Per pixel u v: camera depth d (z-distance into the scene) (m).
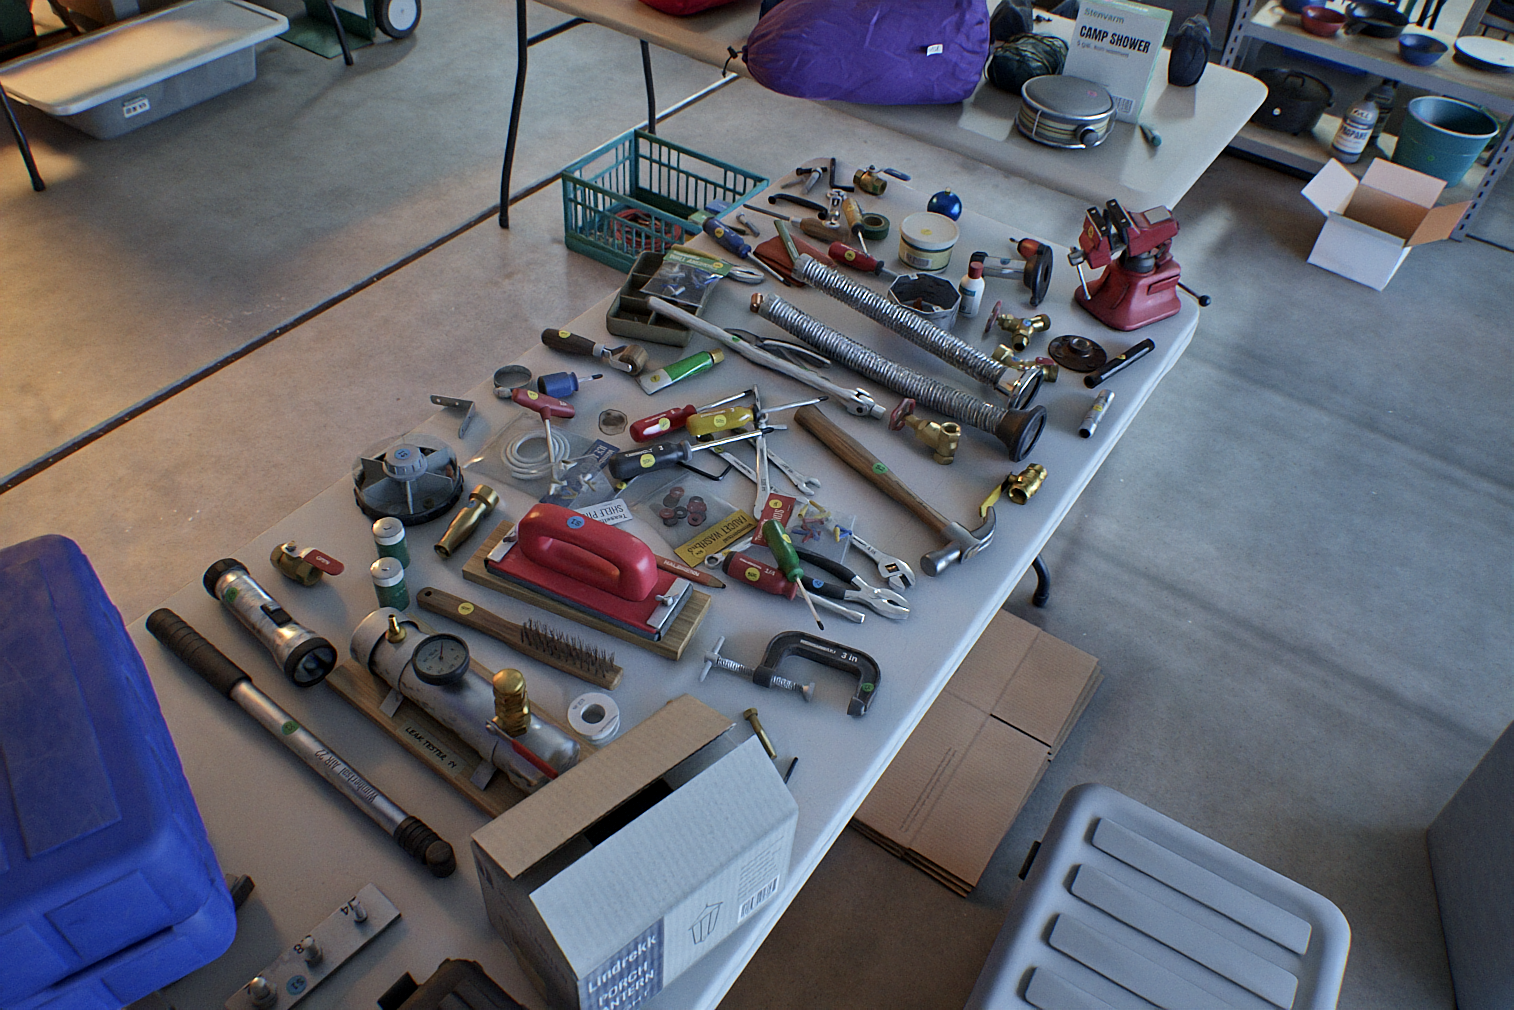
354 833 1.056
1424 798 2.026
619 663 1.218
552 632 1.203
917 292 1.735
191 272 2.937
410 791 1.092
